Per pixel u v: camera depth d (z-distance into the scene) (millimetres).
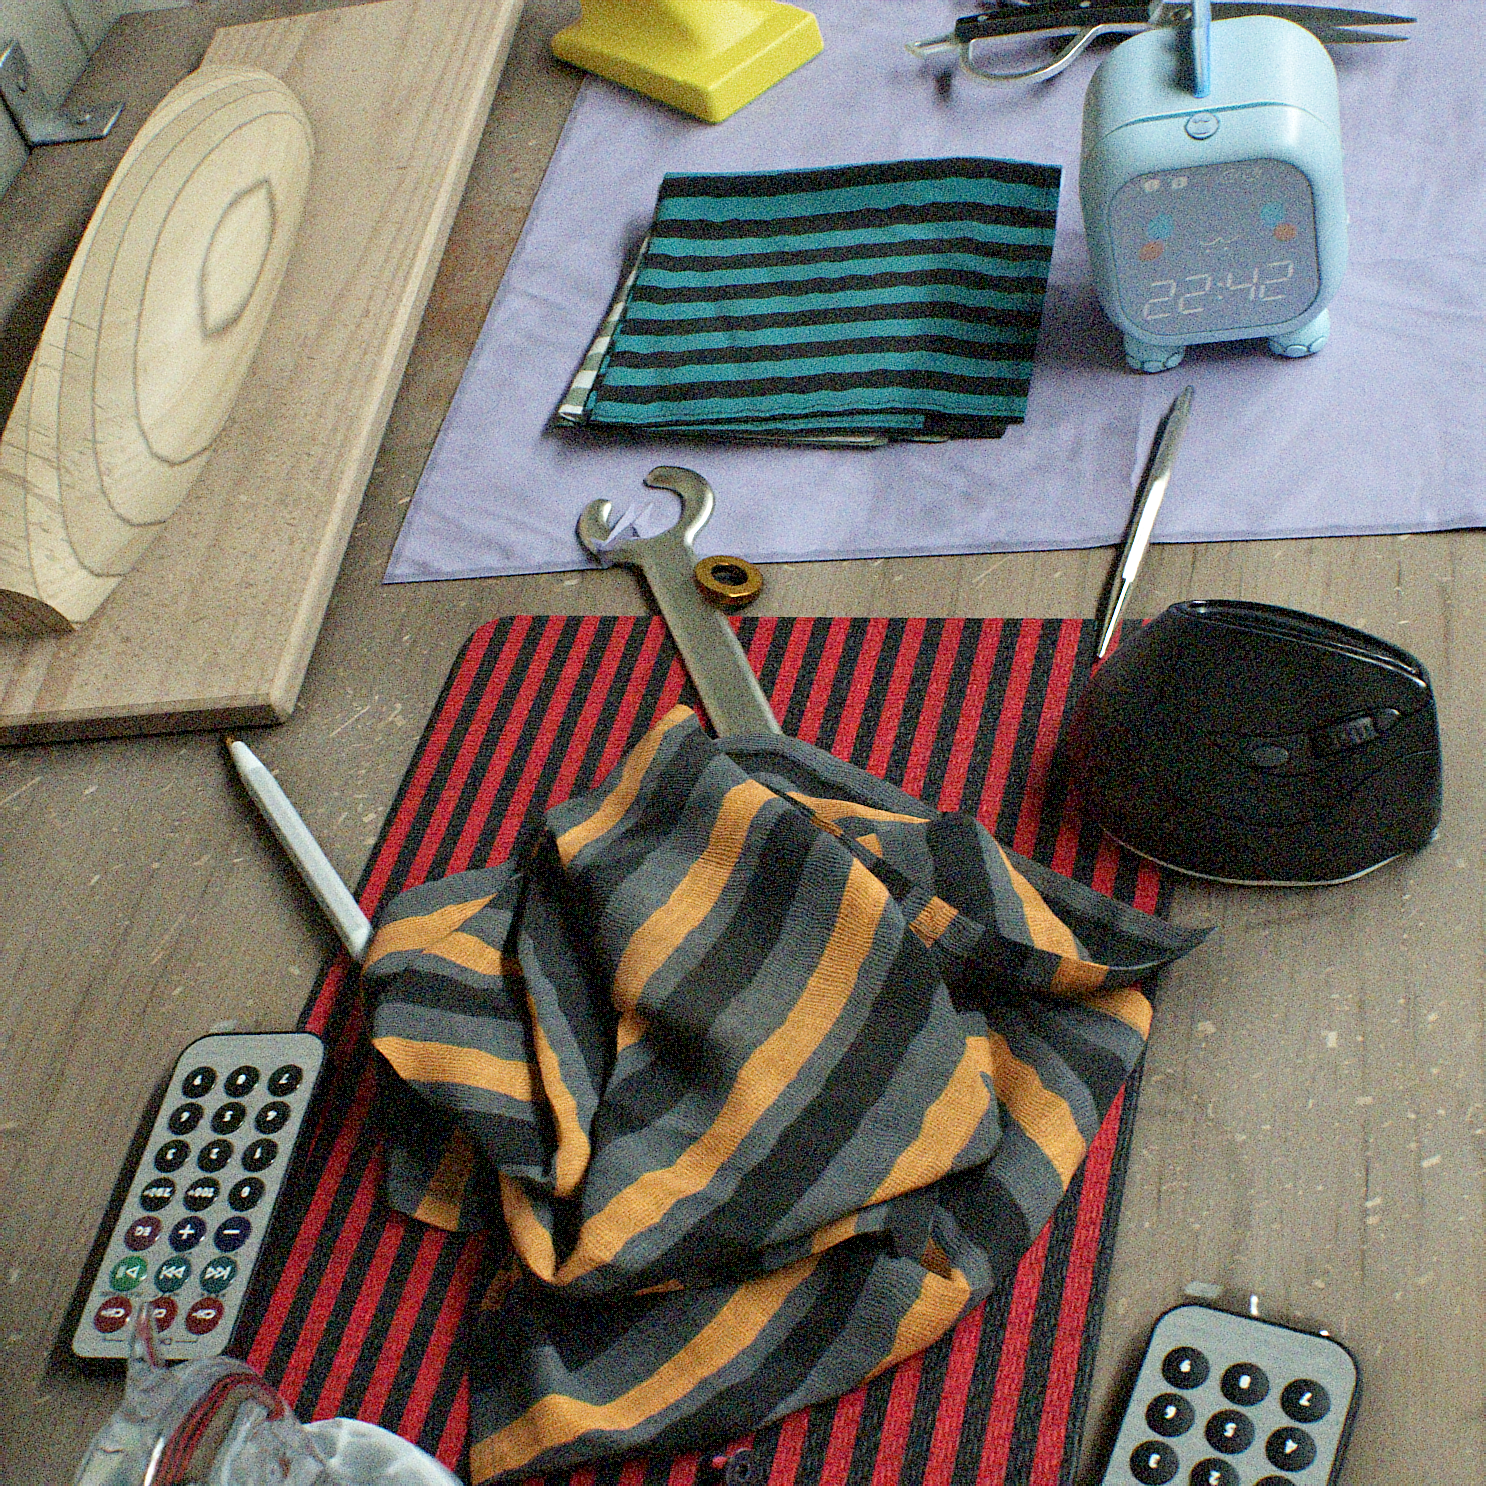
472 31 1161
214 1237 712
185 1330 693
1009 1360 632
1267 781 698
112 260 991
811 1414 635
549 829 771
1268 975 697
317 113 1144
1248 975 699
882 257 958
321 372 997
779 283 963
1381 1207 639
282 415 983
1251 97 818
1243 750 698
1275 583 803
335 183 1097
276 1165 725
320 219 1079
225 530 939
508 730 842
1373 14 987
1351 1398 596
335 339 1011
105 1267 717
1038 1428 617
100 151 1205
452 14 1178
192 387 973
